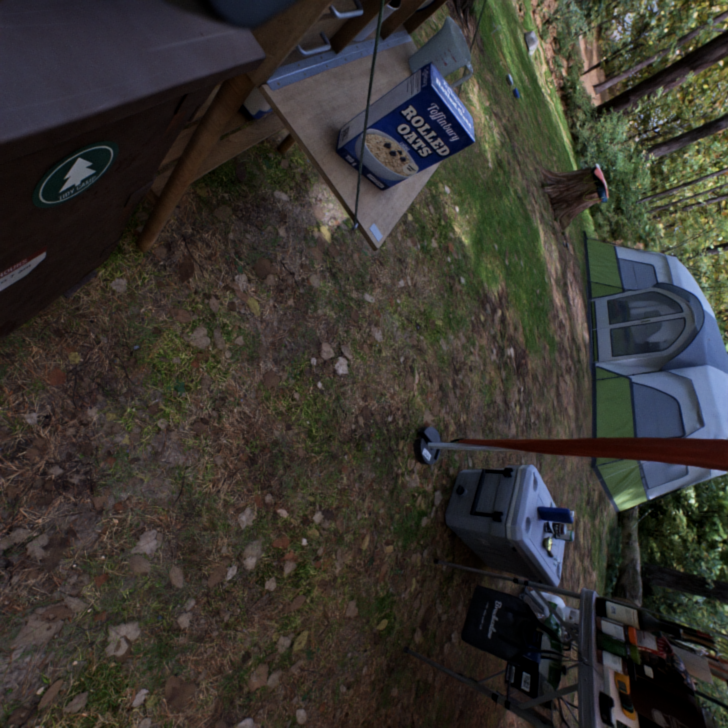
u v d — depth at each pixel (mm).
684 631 1235
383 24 824
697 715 1232
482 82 4040
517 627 1277
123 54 239
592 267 7516
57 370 823
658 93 12981
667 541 8379
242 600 1071
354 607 1399
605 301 6771
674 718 1252
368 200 682
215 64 298
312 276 1510
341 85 682
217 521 1069
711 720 1216
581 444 1314
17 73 194
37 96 199
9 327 611
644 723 1478
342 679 1296
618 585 5407
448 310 2315
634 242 11804
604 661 1167
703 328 5168
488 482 1927
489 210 3236
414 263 2100
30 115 195
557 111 9489
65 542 777
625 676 1256
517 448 1511
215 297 1184
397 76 870
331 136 633
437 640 1771
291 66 582
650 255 7149
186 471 1028
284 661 1131
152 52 256
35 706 706
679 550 7304
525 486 1750
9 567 704
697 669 1341
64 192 340
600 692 1141
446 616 1858
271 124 1156
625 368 5869
